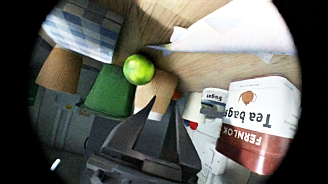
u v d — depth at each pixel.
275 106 0.128
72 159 2.113
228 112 0.192
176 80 0.287
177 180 0.077
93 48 0.187
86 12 0.105
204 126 0.516
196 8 0.088
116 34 0.123
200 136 0.518
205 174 0.422
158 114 0.272
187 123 0.459
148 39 0.155
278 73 0.137
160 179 0.073
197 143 0.520
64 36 0.162
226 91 0.273
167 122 0.632
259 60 0.127
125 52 0.223
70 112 2.330
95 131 0.509
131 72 0.188
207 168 0.390
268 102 0.135
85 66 1.932
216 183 0.367
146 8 0.102
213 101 0.275
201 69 0.204
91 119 2.518
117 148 0.080
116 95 0.331
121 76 0.344
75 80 0.285
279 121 0.123
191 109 0.393
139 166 0.088
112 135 0.087
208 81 0.257
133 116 0.110
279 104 0.126
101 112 0.304
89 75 2.540
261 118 0.137
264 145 0.124
